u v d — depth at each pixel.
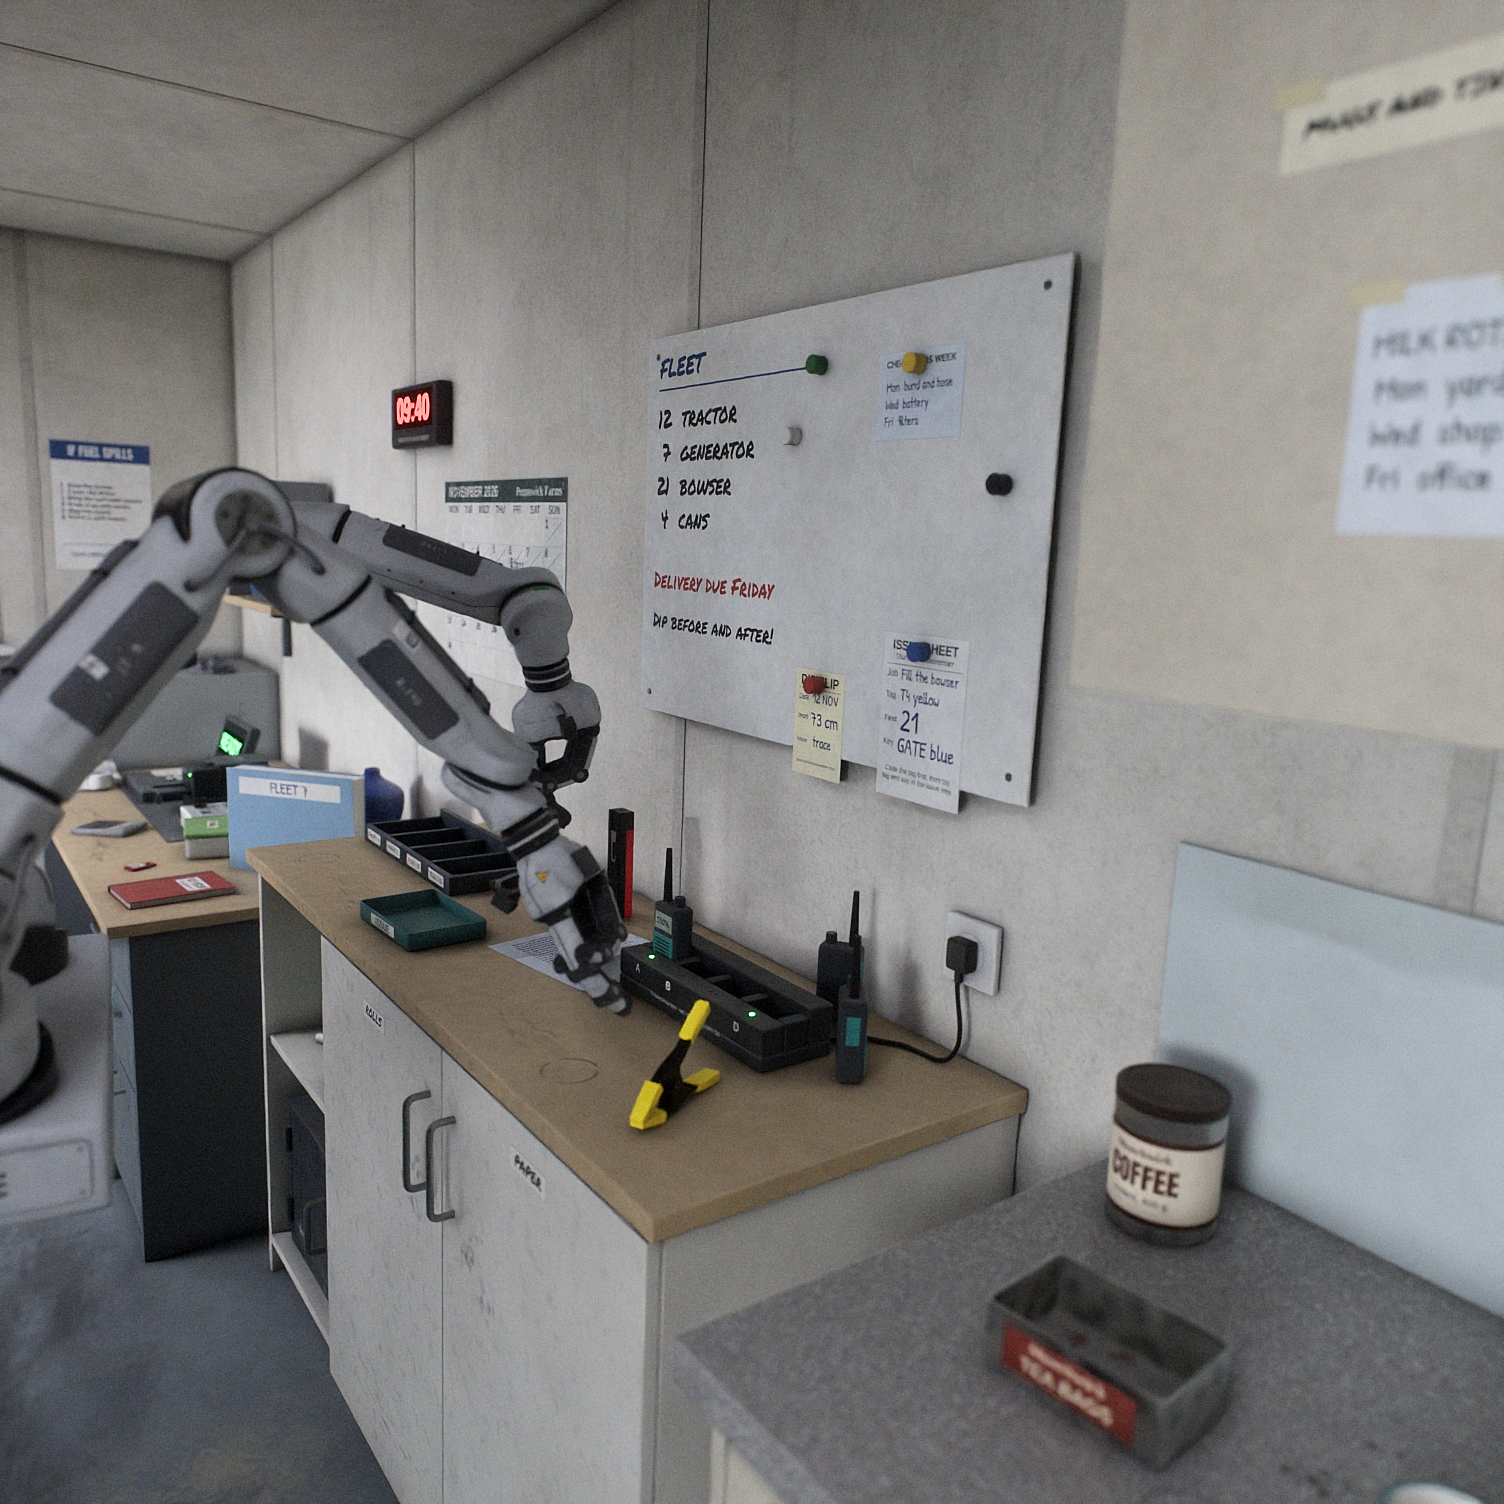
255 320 3.937
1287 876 1.135
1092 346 1.280
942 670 1.457
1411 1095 1.054
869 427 1.533
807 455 1.638
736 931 1.903
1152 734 1.252
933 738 1.477
